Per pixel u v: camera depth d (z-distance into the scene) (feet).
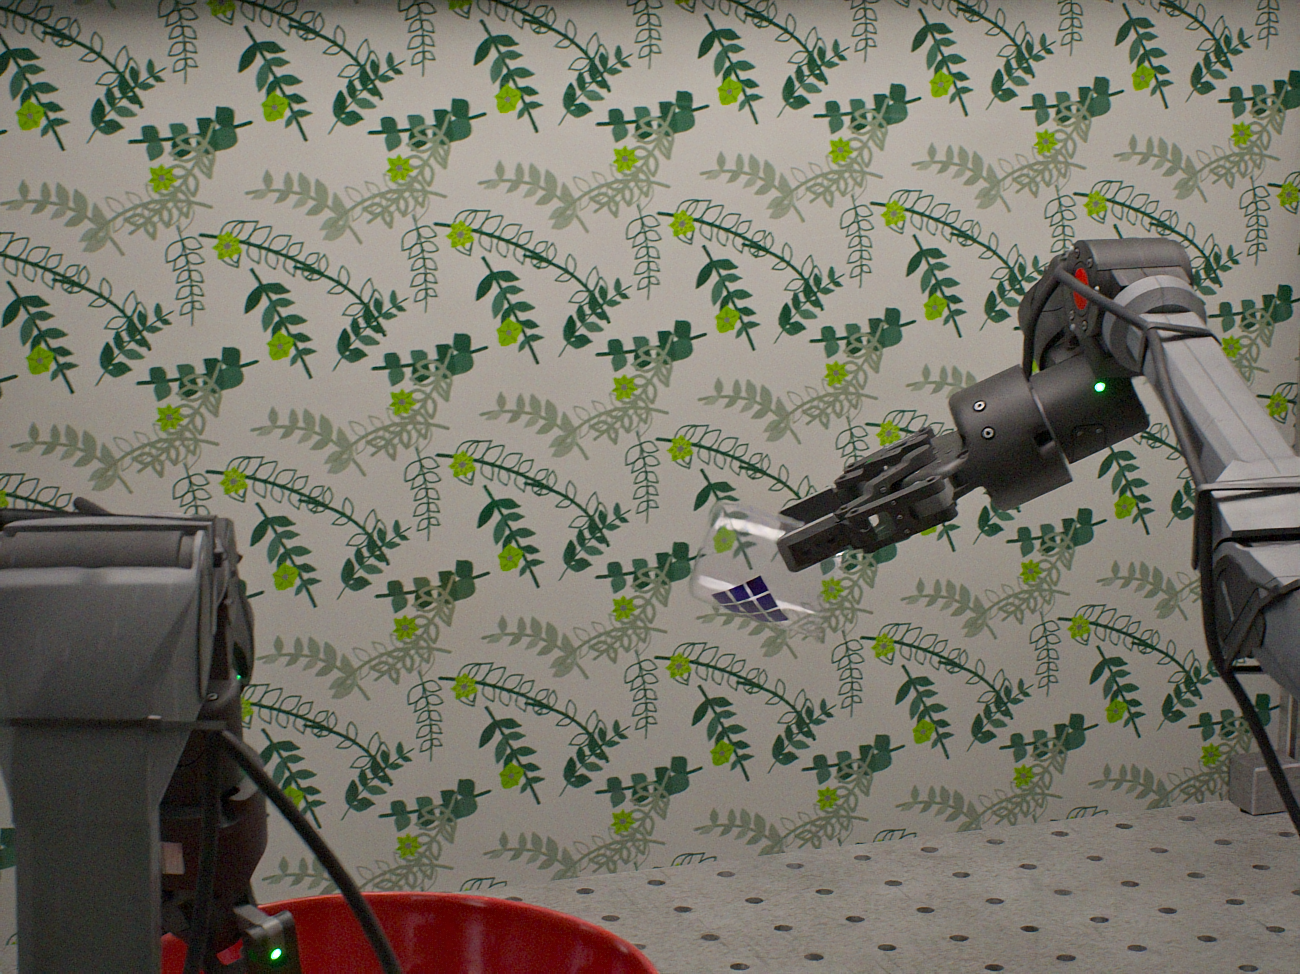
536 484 6.774
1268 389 7.333
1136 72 7.034
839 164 6.843
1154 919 6.787
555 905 6.851
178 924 5.118
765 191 6.799
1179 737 7.466
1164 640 7.391
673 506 6.893
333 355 6.558
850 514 5.818
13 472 6.388
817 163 6.825
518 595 6.818
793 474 6.973
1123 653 7.362
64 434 6.405
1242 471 5.158
